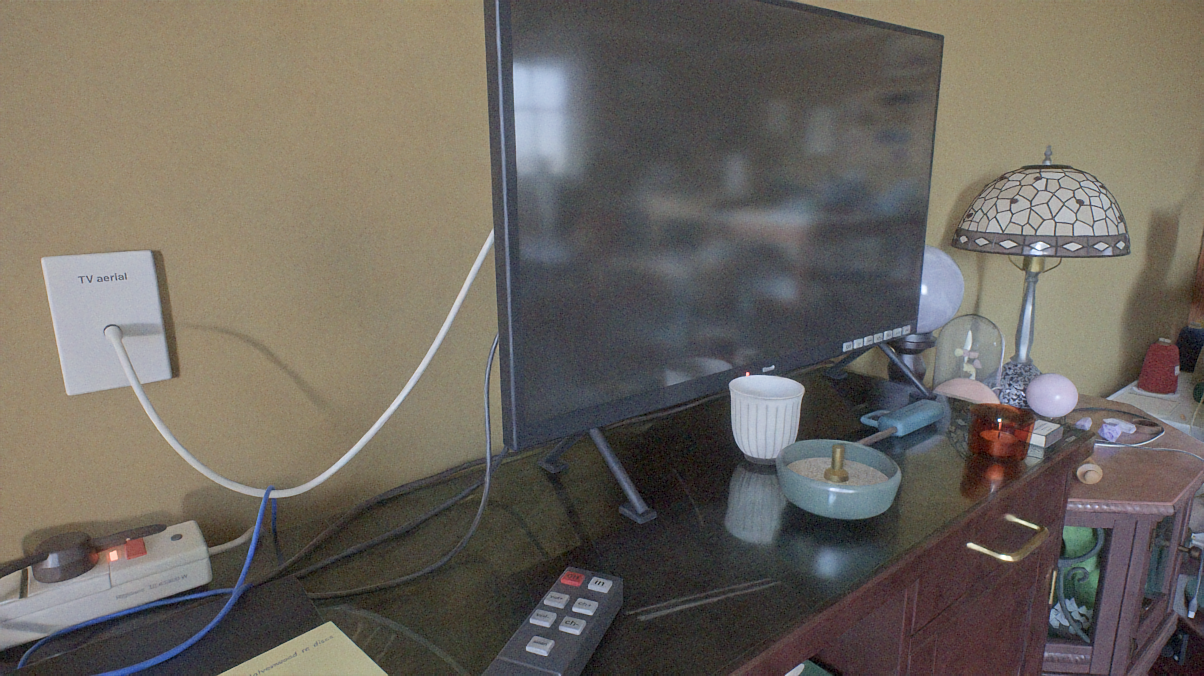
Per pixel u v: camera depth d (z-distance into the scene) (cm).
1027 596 89.0
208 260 62.3
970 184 150.4
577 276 65.0
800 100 80.9
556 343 64.8
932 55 97.1
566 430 67.4
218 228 62.4
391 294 73.5
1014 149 161.0
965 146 146.1
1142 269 239.5
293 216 66.1
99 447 59.6
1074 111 179.1
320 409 70.9
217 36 59.9
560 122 61.0
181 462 63.7
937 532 63.8
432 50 71.8
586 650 46.1
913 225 101.7
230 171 62.2
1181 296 278.6
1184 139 244.3
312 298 68.5
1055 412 128.0
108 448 60.0
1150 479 106.8
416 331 76.0
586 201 64.2
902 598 65.5
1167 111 227.0
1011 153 160.3
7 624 47.7
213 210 61.9
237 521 67.7
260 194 64.1
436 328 77.4
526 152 59.4
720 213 75.7
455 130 74.8
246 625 43.6
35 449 56.9
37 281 55.1
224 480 56.3
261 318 65.9
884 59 90.0
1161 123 225.3
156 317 59.9
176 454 63.4
